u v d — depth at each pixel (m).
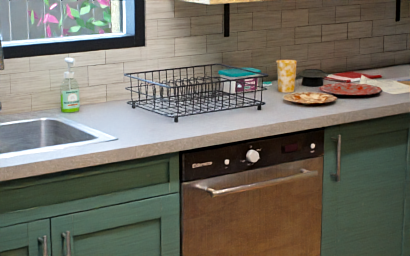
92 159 2.688
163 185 2.897
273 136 3.117
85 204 2.749
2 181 2.582
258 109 3.263
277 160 3.127
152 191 2.878
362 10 4.072
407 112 3.416
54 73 3.277
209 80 3.668
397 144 3.486
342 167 3.342
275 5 3.789
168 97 3.327
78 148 2.730
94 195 2.770
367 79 3.838
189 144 2.876
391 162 3.485
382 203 3.498
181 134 2.903
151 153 2.801
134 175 2.838
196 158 2.931
